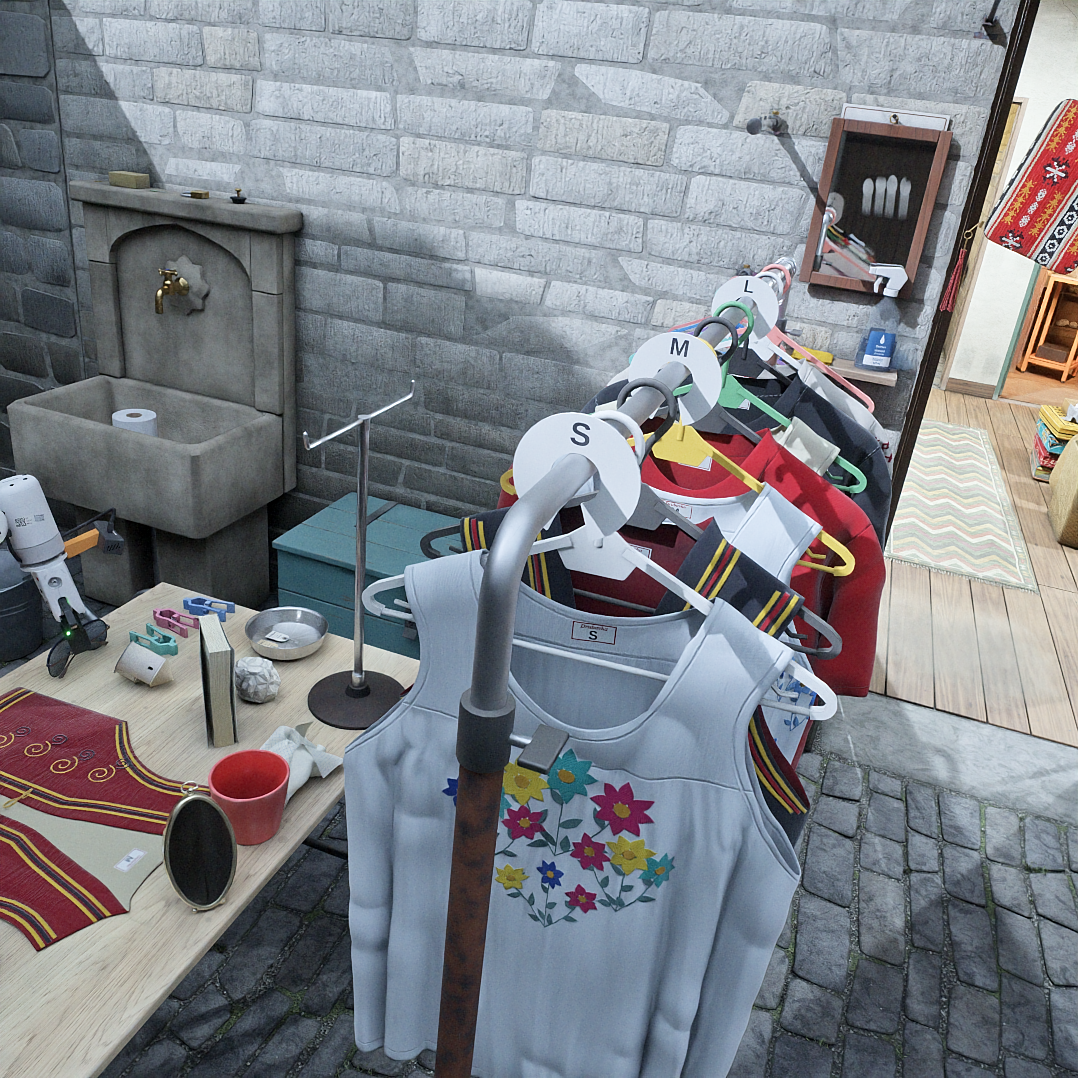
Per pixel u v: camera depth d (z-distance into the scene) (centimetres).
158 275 293.4
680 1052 87.7
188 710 153.1
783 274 153.6
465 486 290.8
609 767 77.6
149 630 171.2
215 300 289.5
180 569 297.9
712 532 80.5
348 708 155.8
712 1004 87.5
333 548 266.4
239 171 277.2
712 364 86.4
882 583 109.2
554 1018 92.0
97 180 290.1
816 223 224.6
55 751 140.1
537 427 61.9
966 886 238.4
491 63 240.2
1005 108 243.7
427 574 77.7
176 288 285.6
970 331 699.6
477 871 59.8
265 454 291.8
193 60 268.5
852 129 214.6
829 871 238.4
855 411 143.9
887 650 347.1
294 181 272.2
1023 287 676.1
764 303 124.1
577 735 77.1
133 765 139.0
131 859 123.1
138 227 285.1
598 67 231.7
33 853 121.8
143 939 112.3
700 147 230.4
